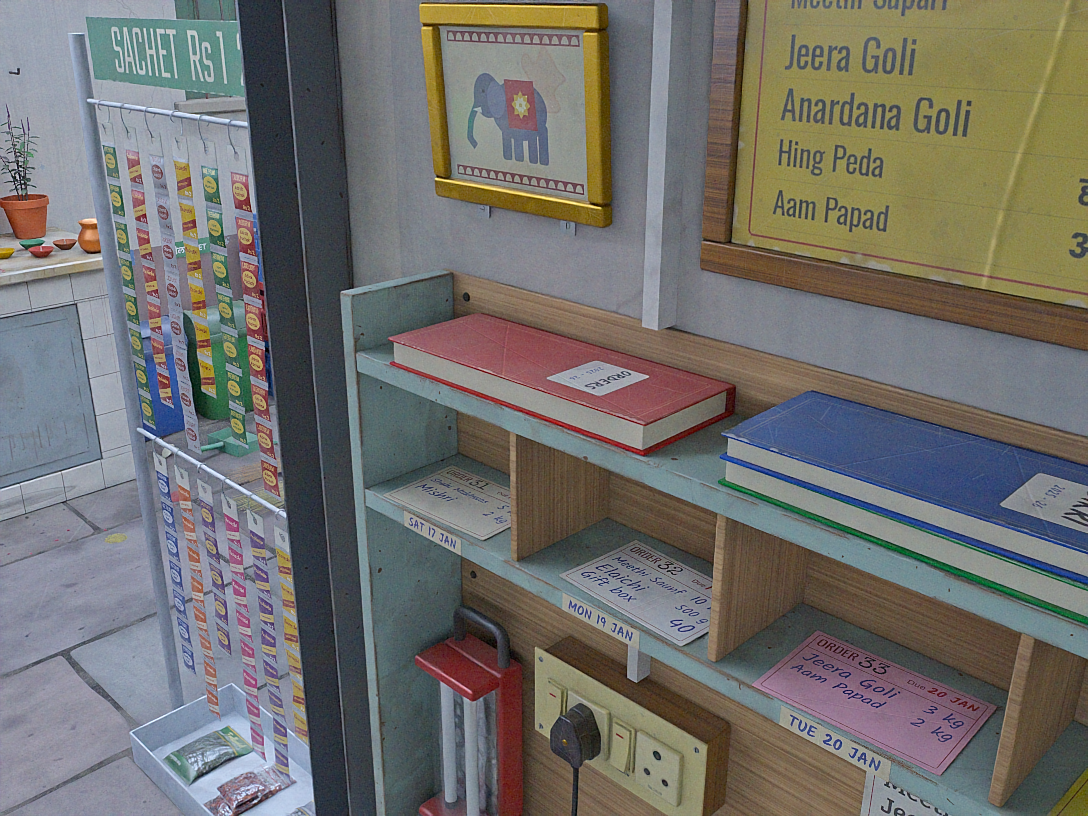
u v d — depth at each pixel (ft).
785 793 2.749
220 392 15.368
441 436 3.295
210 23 4.396
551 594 2.624
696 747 2.739
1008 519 1.750
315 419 3.941
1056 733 2.047
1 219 13.567
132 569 11.478
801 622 2.456
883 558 1.911
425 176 3.168
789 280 2.295
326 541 4.135
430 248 3.241
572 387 2.471
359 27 3.207
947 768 1.992
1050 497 1.827
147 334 14.433
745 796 2.857
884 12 2.013
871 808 2.551
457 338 2.823
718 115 2.313
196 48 4.528
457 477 3.185
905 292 2.111
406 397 3.149
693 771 2.774
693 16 2.361
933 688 2.217
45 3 13.268
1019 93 1.879
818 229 2.235
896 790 2.485
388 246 3.391
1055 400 2.013
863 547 1.936
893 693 2.202
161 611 6.544
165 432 14.930
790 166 2.243
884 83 2.050
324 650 4.279
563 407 2.440
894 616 2.369
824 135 2.168
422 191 3.197
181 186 4.950
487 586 3.452
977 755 2.026
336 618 3.916
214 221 4.811
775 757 2.740
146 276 5.491
